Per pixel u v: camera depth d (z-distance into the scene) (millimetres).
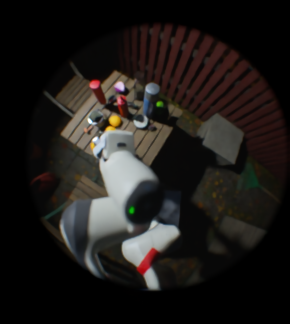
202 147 1342
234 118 1295
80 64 1387
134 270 1267
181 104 1601
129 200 157
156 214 180
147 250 403
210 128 1300
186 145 1609
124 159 222
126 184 163
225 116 1376
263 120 1074
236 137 1340
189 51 914
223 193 1588
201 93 1260
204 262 1331
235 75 881
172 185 1499
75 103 1025
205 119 1600
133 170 183
